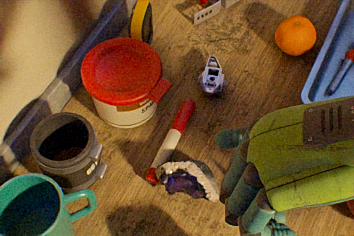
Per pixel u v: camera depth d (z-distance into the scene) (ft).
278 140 1.130
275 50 2.803
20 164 2.460
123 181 2.413
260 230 1.173
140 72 2.416
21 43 2.164
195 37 2.849
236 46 2.817
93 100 2.507
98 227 2.302
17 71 2.218
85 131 2.327
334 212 2.341
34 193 2.207
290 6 2.961
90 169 2.289
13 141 2.337
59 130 2.358
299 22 2.682
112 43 2.469
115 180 2.415
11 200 2.155
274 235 1.235
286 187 1.075
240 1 2.982
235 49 2.807
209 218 2.323
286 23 2.691
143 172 2.436
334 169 1.045
